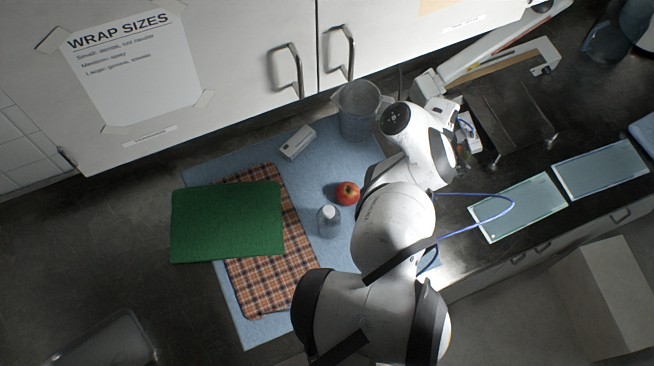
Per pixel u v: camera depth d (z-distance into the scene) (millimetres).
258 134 1532
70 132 739
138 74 695
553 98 1580
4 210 1375
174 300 1339
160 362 1279
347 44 827
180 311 1328
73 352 1287
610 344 1947
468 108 1566
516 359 2138
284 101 892
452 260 1380
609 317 1911
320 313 706
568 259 2092
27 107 665
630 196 1452
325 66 853
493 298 2239
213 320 1319
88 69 652
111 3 584
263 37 734
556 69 1623
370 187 1000
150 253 1389
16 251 1392
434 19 864
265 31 725
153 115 781
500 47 1397
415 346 670
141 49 660
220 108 835
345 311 695
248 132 1535
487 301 2234
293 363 1723
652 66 1627
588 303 2027
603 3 1729
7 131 1169
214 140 1499
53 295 1345
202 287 1353
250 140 1524
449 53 1615
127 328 1310
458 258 1382
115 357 1276
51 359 1268
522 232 1410
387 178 1031
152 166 1484
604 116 1555
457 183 1469
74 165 794
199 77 751
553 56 1559
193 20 655
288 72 827
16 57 593
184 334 1305
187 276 1364
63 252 1391
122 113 749
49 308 1331
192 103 794
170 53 686
